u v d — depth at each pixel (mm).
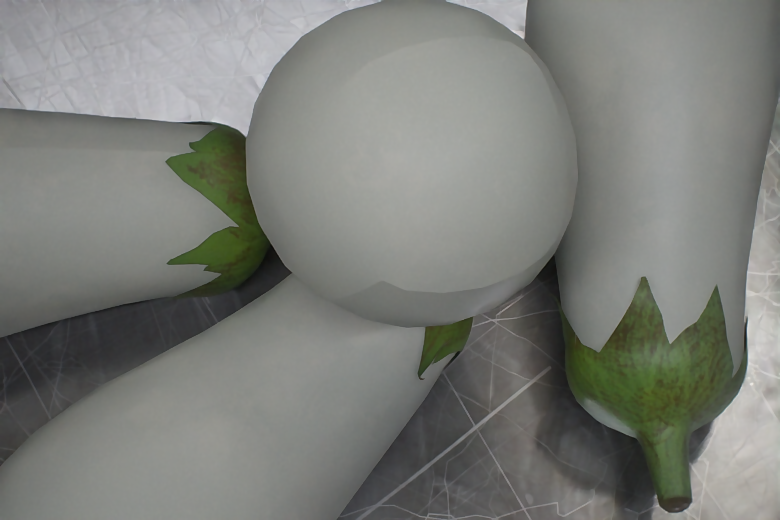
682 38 416
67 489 367
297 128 331
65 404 454
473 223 322
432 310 338
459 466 447
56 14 504
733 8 421
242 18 503
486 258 327
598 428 452
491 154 320
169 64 497
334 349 402
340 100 324
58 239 414
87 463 370
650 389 410
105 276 424
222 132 438
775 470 447
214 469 374
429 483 445
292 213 335
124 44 500
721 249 419
